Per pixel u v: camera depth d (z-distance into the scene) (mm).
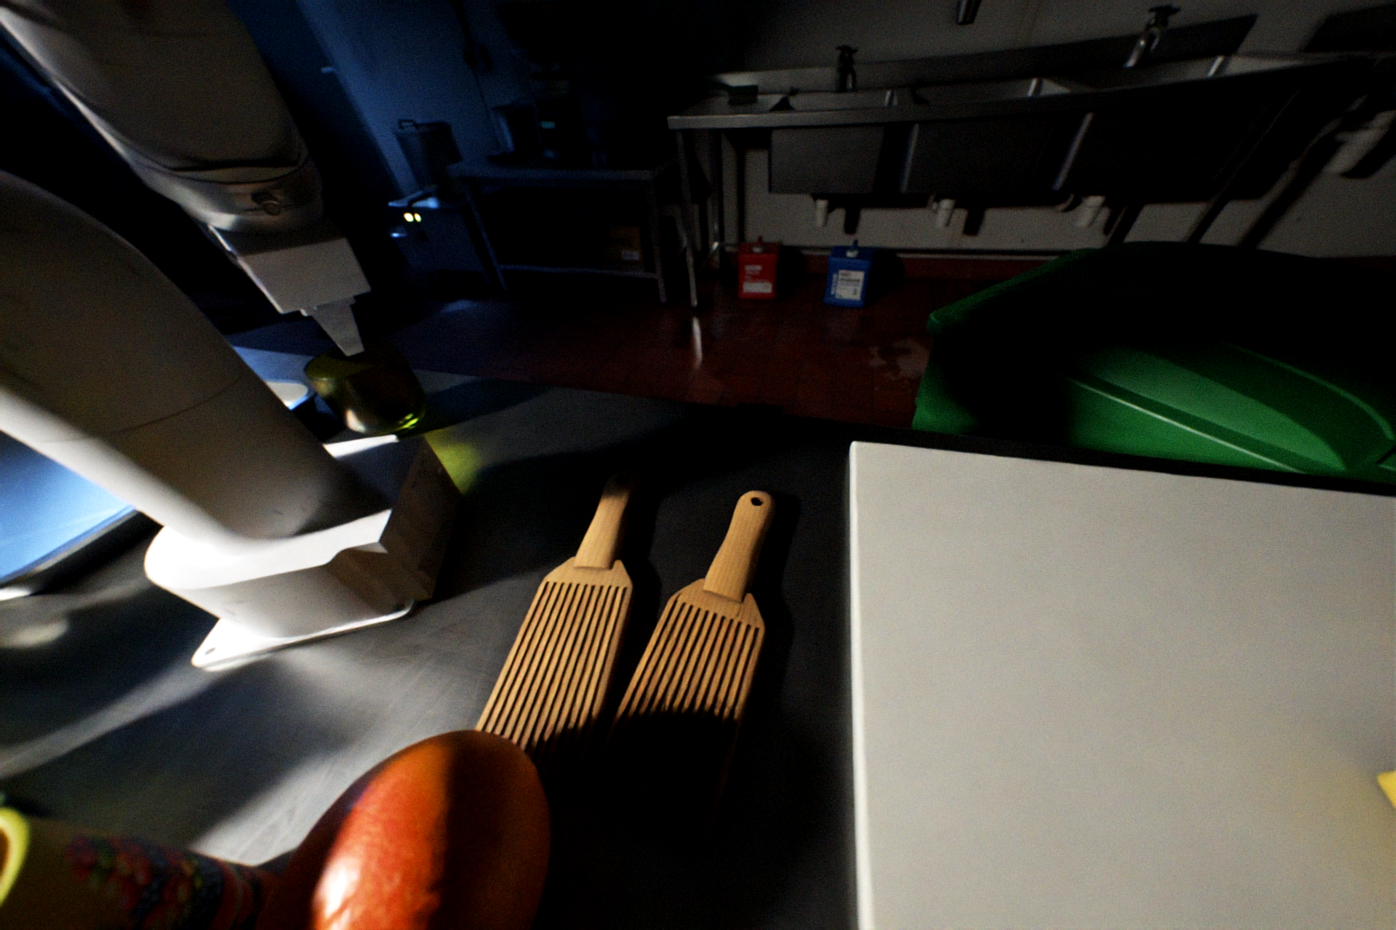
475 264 2843
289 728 291
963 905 207
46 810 276
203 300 2934
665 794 242
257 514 288
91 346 219
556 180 2281
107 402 229
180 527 279
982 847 220
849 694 283
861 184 1954
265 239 301
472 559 372
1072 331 657
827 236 2669
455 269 2912
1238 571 315
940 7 1986
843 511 388
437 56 2599
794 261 2798
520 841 190
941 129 1771
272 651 328
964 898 209
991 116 1674
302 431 307
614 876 231
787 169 1985
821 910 220
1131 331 637
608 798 243
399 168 3094
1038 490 372
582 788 257
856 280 2363
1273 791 235
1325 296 671
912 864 216
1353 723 255
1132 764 241
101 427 233
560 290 2849
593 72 2443
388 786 188
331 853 175
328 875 171
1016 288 797
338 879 169
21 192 207
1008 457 401
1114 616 295
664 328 2412
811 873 228
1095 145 1707
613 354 2241
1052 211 2339
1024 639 286
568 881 231
